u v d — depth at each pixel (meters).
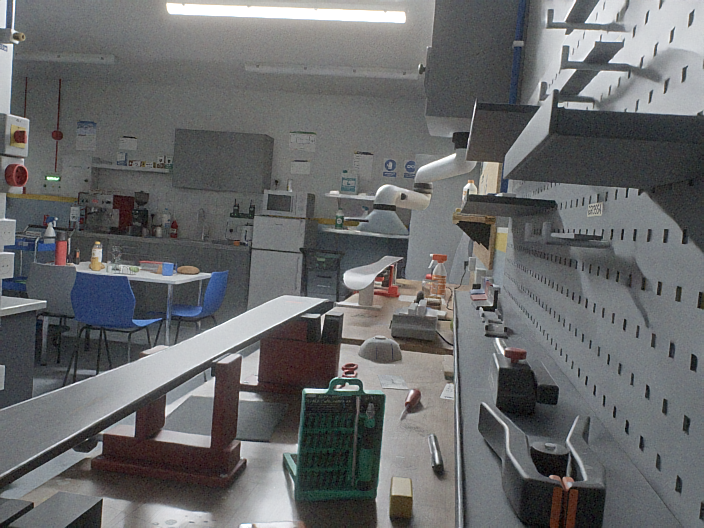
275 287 6.310
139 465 0.837
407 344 1.923
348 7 3.879
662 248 0.451
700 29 0.417
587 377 0.649
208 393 1.238
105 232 6.896
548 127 0.276
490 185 2.796
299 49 5.038
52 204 7.282
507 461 0.386
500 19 1.859
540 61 1.456
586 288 0.684
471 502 0.378
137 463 0.843
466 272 4.286
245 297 6.391
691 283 0.392
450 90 1.891
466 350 0.855
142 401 0.636
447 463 0.974
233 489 0.820
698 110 0.407
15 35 1.988
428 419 1.189
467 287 4.013
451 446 1.052
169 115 7.015
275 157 6.863
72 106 7.180
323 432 0.813
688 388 0.381
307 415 0.793
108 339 5.719
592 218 0.687
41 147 7.263
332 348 1.279
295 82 6.294
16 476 0.440
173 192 7.057
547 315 0.926
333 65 5.468
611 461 0.469
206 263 6.433
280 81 6.306
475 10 1.868
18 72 6.982
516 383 0.580
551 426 0.543
